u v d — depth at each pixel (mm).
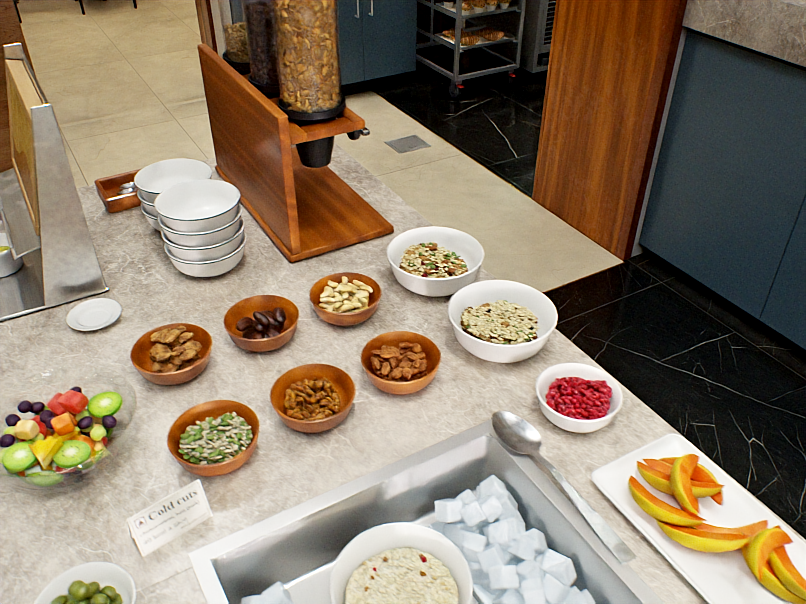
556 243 3164
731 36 2349
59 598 800
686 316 2755
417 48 4859
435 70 4902
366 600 920
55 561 891
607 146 2936
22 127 1249
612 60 2775
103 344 1219
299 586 996
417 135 4060
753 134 2420
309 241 1439
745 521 937
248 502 962
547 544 1008
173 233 1283
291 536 950
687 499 895
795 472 2155
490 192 3532
